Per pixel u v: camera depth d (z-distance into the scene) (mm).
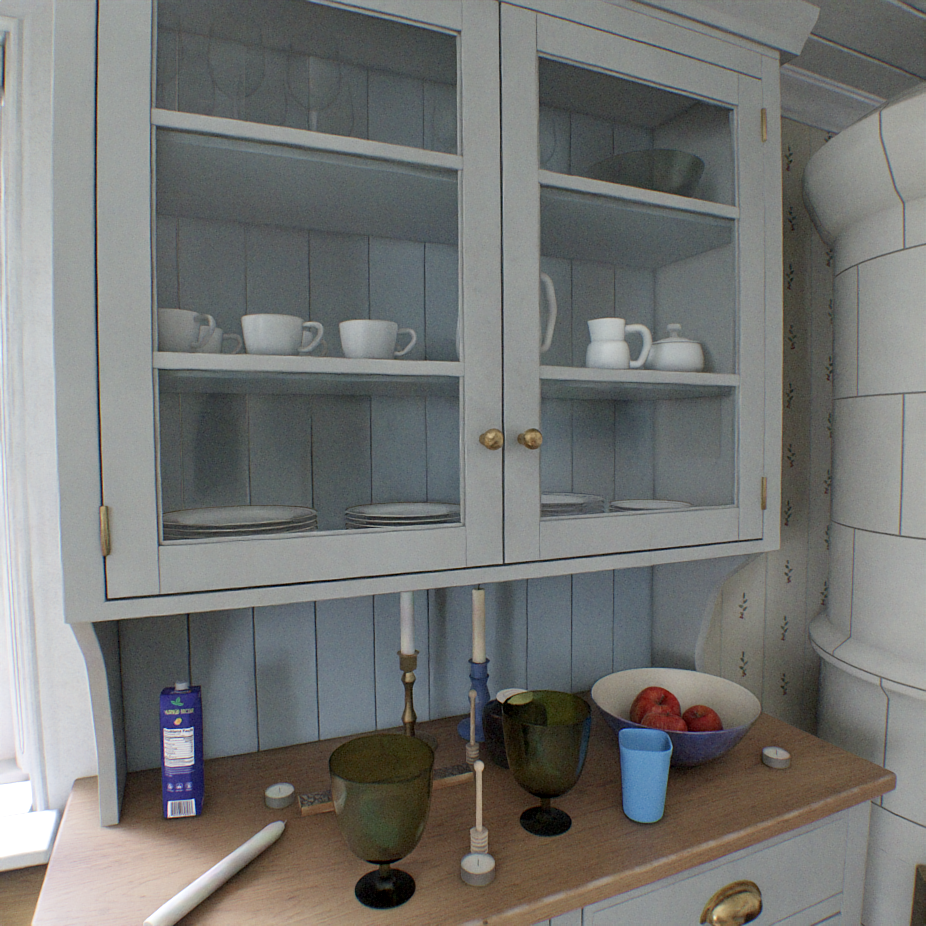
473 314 793
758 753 966
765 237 980
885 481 1075
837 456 1217
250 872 705
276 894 670
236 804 842
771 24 944
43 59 848
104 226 632
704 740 863
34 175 853
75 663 899
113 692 821
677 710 991
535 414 833
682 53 905
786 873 839
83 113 620
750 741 1005
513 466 824
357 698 1049
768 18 936
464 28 772
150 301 653
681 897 766
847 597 1170
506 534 825
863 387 1119
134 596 673
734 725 976
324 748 1003
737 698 1005
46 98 852
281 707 1001
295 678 1008
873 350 1093
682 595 1199
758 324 979
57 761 895
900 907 1037
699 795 855
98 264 632
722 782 886
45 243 863
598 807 833
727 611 1399
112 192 633
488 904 656
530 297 823
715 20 916
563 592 1194
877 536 1092
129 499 653
